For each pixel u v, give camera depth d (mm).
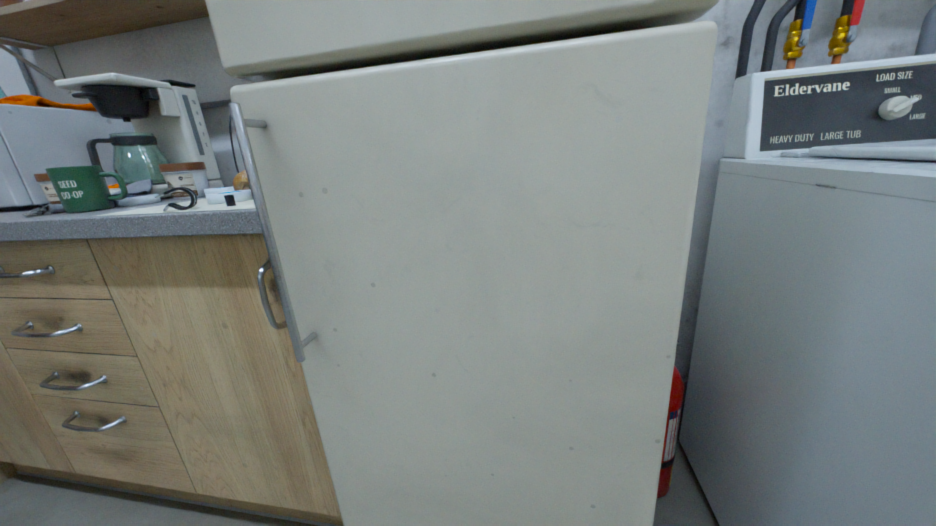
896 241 420
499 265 422
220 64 1106
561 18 330
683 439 1058
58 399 893
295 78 401
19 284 777
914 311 401
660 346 415
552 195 383
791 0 735
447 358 481
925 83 657
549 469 509
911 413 405
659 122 341
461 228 416
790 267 599
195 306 692
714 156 920
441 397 505
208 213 565
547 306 427
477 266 428
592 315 419
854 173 475
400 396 520
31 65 1157
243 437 795
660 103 335
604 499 507
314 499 817
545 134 364
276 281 442
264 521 975
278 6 376
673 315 400
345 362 520
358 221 440
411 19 355
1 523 1027
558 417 476
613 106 344
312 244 465
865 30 783
